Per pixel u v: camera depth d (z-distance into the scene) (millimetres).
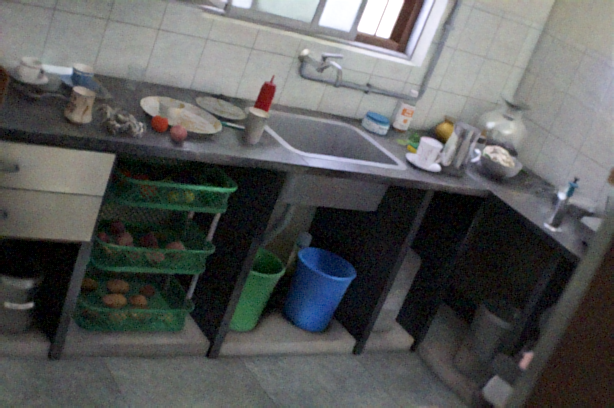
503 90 4189
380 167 3275
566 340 743
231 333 3365
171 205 2920
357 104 3772
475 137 3487
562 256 3293
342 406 3291
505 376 1351
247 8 3358
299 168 2985
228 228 3207
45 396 2711
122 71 3136
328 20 3616
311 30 3558
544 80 4094
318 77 3566
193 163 3254
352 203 3349
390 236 3556
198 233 3372
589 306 727
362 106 3792
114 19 3019
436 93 3975
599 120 3832
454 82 3998
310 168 3010
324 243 3886
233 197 3195
